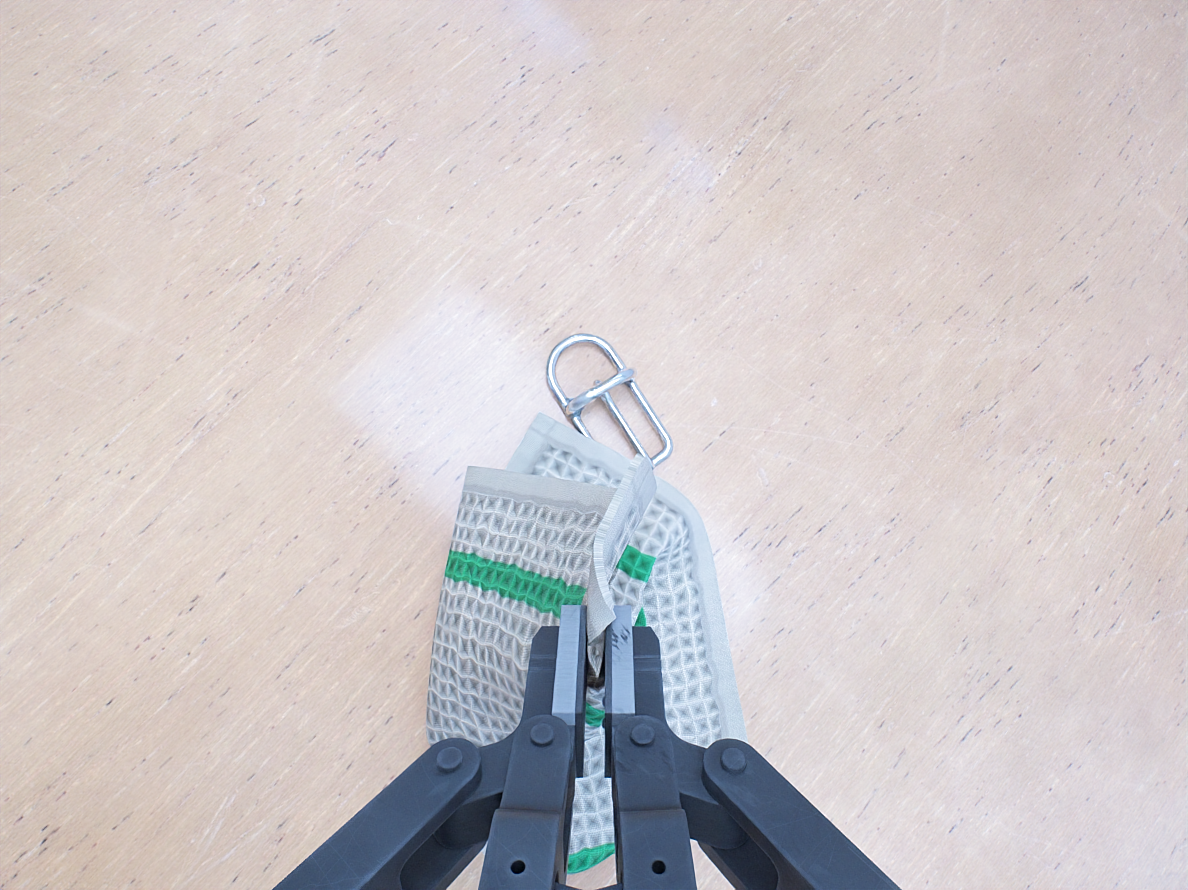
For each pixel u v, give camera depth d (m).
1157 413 0.354
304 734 0.293
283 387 0.313
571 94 0.347
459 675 0.267
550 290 0.331
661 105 0.351
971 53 0.373
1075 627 0.333
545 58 0.348
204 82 0.329
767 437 0.332
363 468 0.311
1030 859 0.316
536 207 0.337
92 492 0.299
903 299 0.349
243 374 0.312
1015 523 0.338
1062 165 0.369
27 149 0.317
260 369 0.313
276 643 0.297
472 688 0.261
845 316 0.344
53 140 0.318
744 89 0.357
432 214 0.331
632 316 0.333
